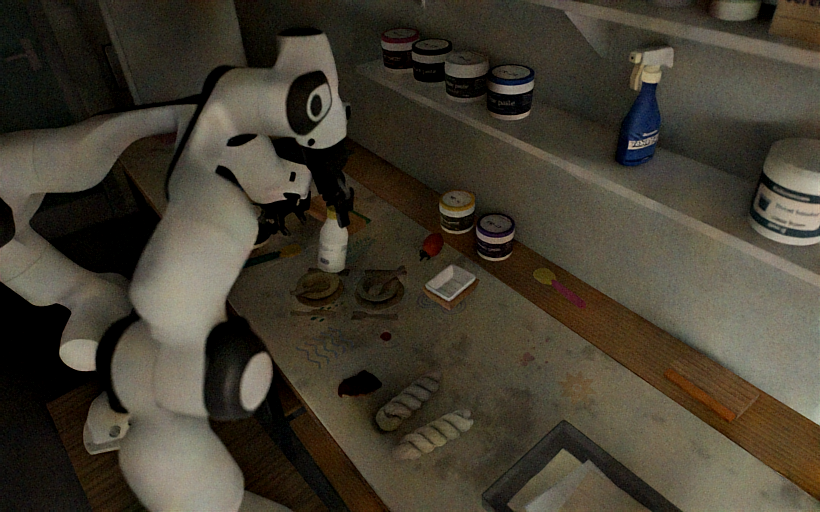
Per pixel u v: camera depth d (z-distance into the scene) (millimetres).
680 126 1108
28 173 933
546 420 1155
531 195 1535
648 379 1230
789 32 759
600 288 1467
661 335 1332
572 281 1500
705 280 1204
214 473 683
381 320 1409
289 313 1443
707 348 1272
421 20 1608
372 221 1765
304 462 2054
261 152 948
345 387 1229
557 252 1544
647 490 1005
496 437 1128
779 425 1125
